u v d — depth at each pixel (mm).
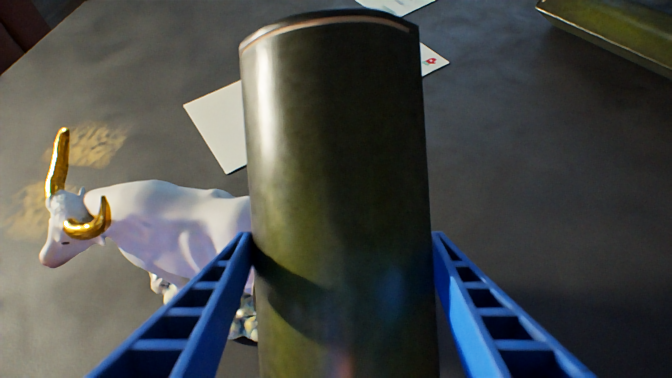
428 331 119
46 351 217
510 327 93
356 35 108
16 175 300
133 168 294
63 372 209
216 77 353
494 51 342
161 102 338
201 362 85
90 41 407
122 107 338
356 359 110
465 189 258
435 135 289
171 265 174
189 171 288
